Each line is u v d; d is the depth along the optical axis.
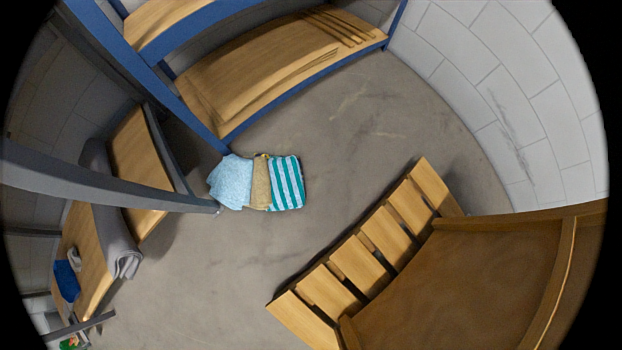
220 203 0.656
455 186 0.685
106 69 0.304
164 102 0.299
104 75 0.338
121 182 0.218
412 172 0.569
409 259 0.506
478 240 0.285
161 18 0.192
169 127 0.735
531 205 0.494
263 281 0.602
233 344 0.529
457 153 0.722
